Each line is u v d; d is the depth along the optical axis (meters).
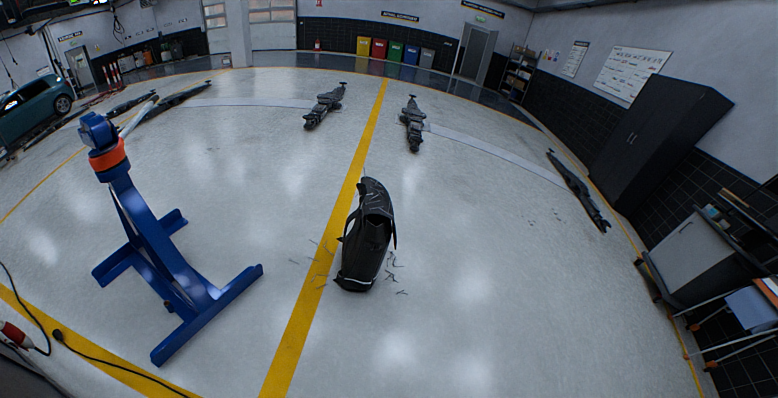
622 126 1.464
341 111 2.620
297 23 6.270
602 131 2.103
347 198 1.630
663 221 1.265
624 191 1.679
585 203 1.804
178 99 3.149
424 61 5.876
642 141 1.212
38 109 3.969
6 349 0.859
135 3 5.785
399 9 4.823
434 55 5.764
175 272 1.002
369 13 5.289
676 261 0.876
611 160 1.815
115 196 0.844
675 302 0.914
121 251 1.361
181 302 1.229
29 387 0.620
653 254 1.141
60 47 5.172
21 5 2.339
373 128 2.334
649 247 1.518
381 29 5.666
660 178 1.198
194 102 3.141
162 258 0.959
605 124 1.993
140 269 1.356
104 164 0.686
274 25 6.461
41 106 4.001
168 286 1.282
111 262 1.345
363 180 0.988
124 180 0.797
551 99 3.378
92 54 6.612
